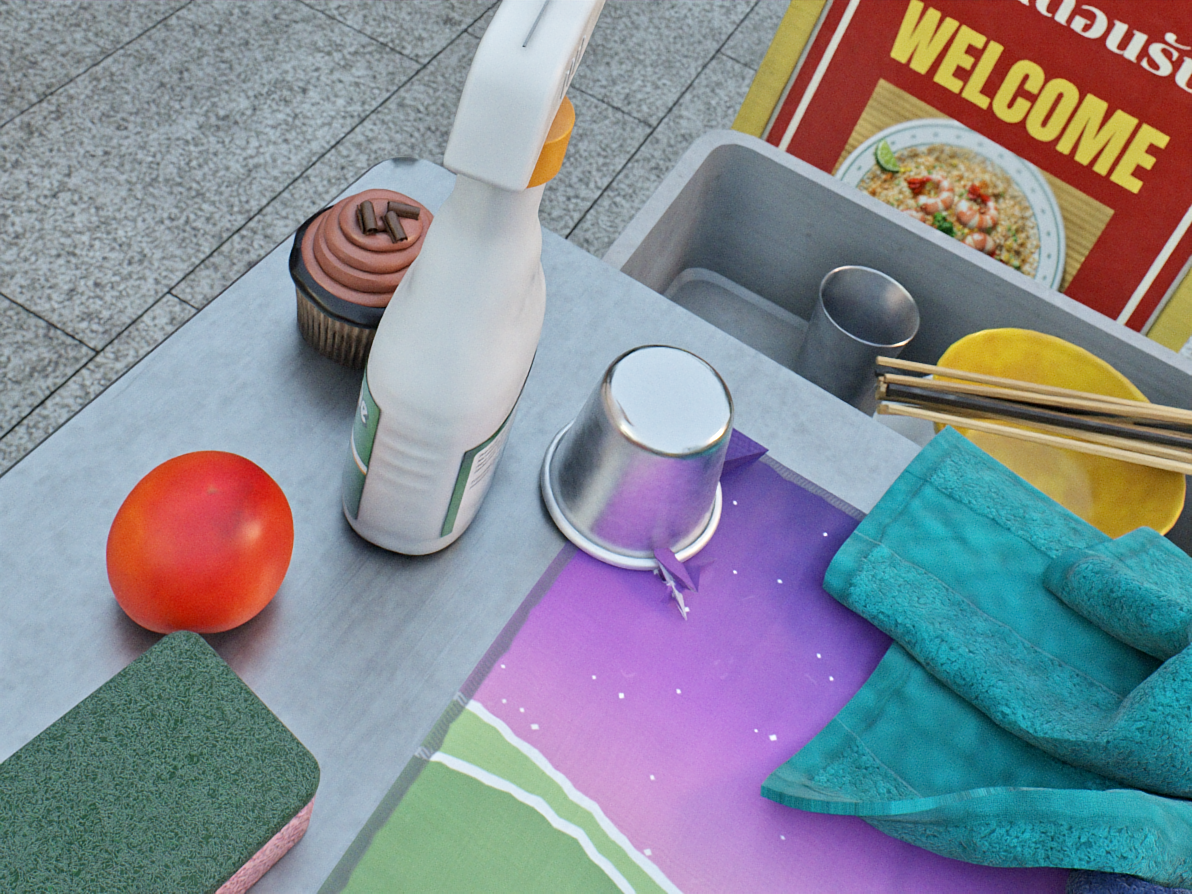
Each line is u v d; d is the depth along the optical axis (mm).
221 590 434
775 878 441
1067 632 520
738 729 475
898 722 487
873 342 998
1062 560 531
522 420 554
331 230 537
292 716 444
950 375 822
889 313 984
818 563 535
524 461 539
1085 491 867
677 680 484
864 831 459
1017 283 962
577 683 475
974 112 1198
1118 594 504
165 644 420
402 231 533
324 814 424
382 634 472
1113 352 950
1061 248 1190
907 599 512
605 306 611
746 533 537
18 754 387
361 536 498
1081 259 1185
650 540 509
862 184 1259
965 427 795
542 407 561
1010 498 575
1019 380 894
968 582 530
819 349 954
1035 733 471
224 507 439
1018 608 526
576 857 431
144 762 393
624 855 435
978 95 1193
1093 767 469
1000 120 1189
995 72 1182
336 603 477
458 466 465
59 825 376
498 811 436
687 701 479
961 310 985
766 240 1029
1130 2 1121
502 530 514
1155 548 578
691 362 518
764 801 459
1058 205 1183
